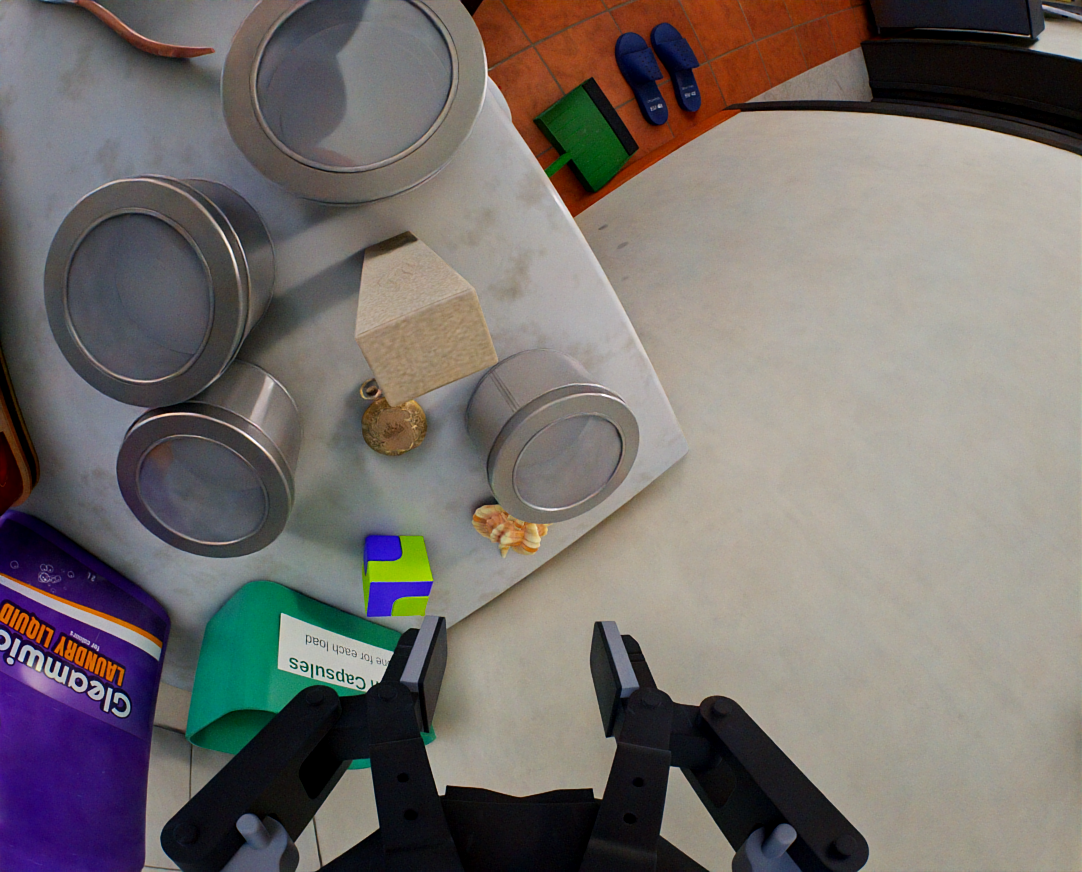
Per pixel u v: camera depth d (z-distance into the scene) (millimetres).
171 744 251
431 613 322
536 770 264
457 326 67
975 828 70
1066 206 171
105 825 77
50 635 116
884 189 394
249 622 204
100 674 135
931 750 124
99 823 75
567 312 210
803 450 302
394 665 106
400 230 159
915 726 140
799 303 389
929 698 144
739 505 312
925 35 609
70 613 136
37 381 115
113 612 168
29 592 115
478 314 67
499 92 171
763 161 615
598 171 926
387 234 158
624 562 344
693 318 475
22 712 75
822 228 429
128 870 70
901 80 775
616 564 347
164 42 72
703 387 406
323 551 244
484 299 191
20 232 80
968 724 116
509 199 166
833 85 900
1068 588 104
